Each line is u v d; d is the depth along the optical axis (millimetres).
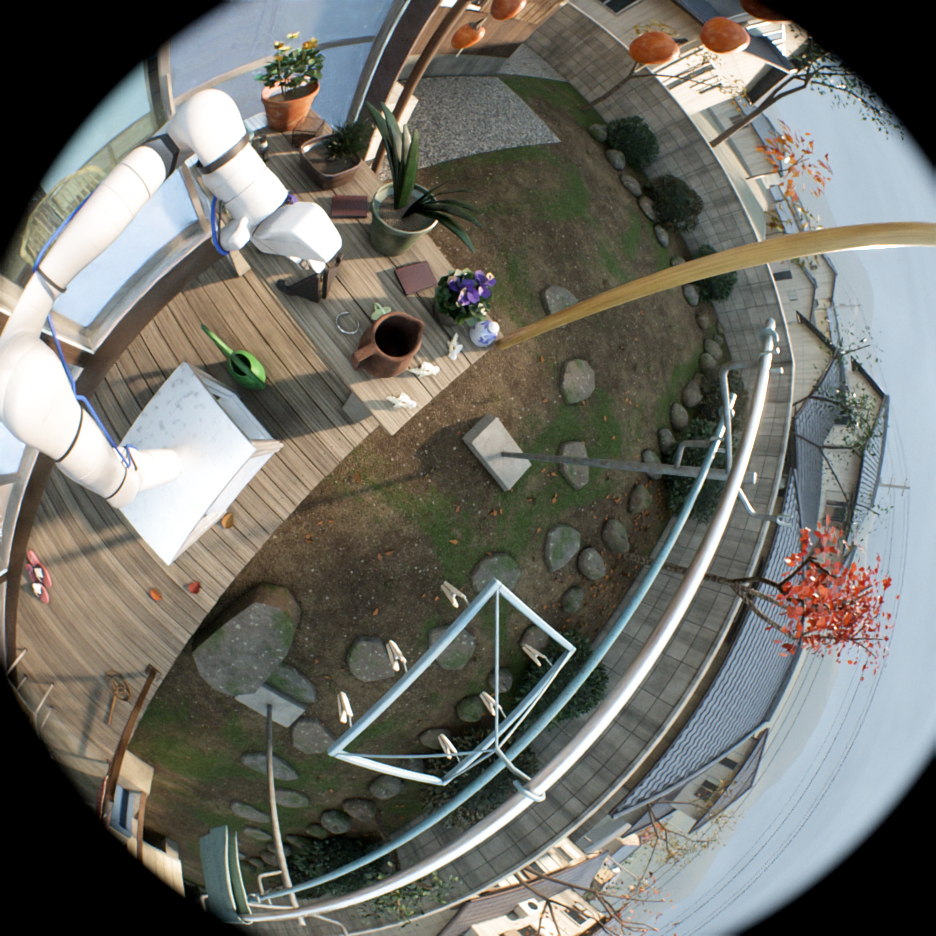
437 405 2006
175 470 557
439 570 2085
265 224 274
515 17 834
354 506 1781
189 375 581
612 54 1676
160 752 791
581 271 2588
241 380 1032
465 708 2161
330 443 1381
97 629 607
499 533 2309
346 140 469
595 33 1407
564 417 2554
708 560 372
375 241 653
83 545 628
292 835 1259
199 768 981
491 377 2190
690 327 3739
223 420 649
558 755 279
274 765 1356
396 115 946
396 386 766
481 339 836
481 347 878
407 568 1969
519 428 2336
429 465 2007
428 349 800
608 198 2805
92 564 658
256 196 213
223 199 192
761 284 3323
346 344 693
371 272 700
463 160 1902
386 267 718
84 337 545
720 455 2788
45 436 80
